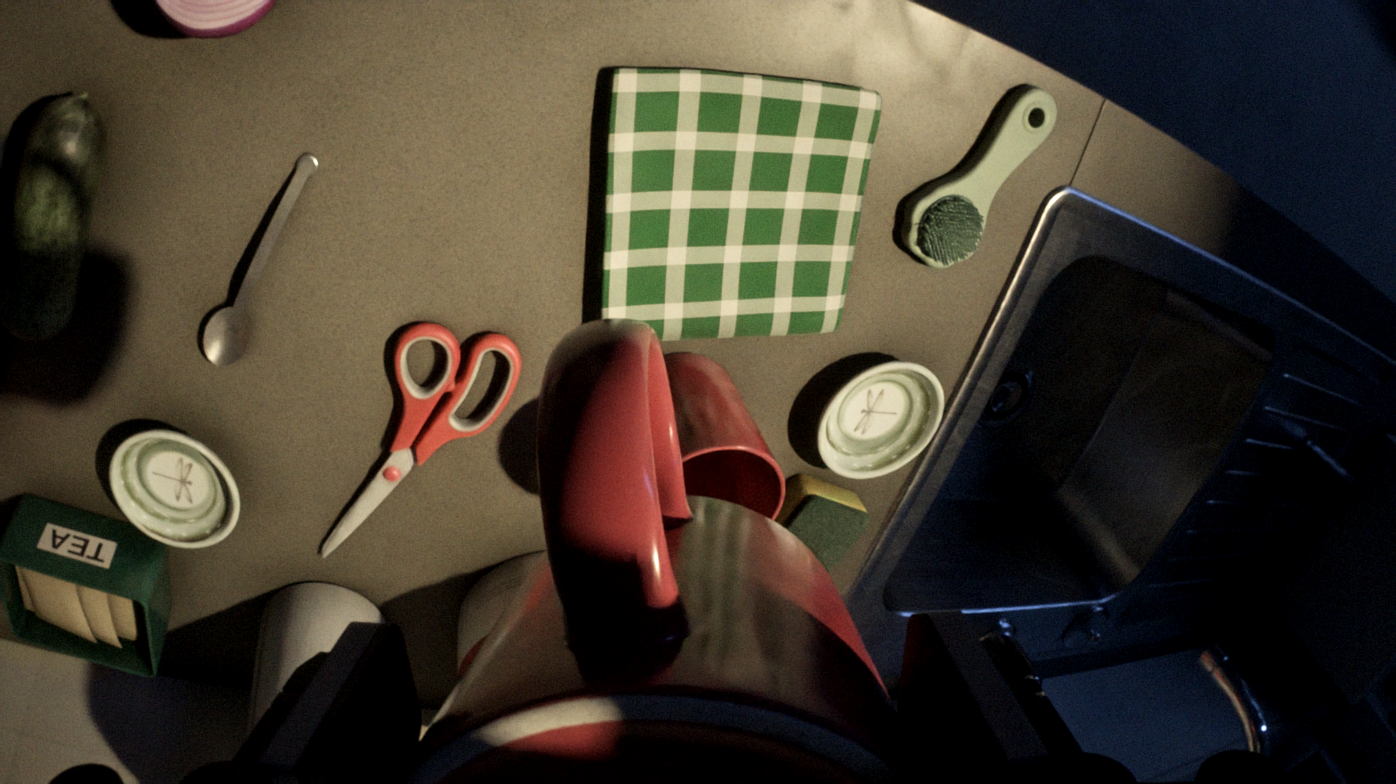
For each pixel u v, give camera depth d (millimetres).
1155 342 832
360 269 406
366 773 88
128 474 413
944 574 772
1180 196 524
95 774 61
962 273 511
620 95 383
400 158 380
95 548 409
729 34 388
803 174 436
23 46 271
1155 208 524
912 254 493
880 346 527
